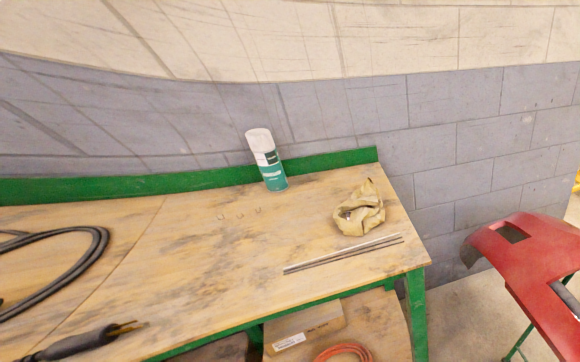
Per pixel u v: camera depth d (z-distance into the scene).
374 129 1.188
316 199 1.033
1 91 0.873
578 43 1.368
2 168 0.936
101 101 0.897
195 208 0.972
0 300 0.743
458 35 1.132
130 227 0.903
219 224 0.917
